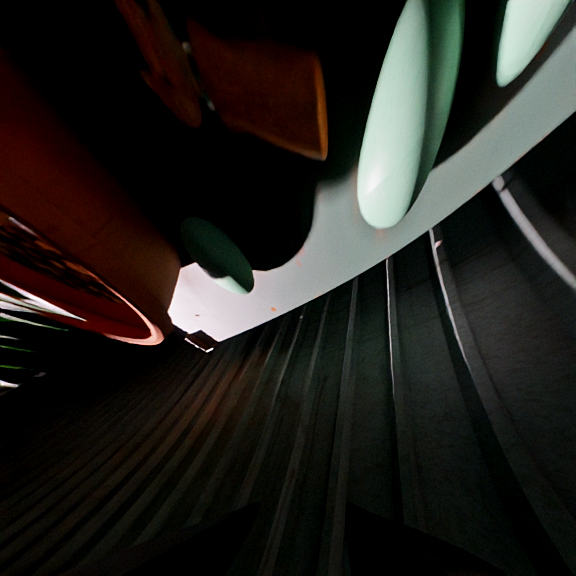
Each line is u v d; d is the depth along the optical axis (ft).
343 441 0.619
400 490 0.458
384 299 1.013
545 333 0.536
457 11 0.411
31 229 0.485
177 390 1.727
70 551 1.018
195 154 0.611
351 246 0.700
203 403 1.436
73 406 2.816
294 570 0.515
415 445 0.526
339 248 0.708
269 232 0.700
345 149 0.555
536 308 0.585
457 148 0.554
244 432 0.987
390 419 0.606
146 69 0.550
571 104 0.539
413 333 0.773
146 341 0.751
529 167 0.919
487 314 0.650
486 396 0.478
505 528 0.379
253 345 1.627
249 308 0.985
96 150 0.641
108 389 2.712
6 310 2.907
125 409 1.969
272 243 0.724
